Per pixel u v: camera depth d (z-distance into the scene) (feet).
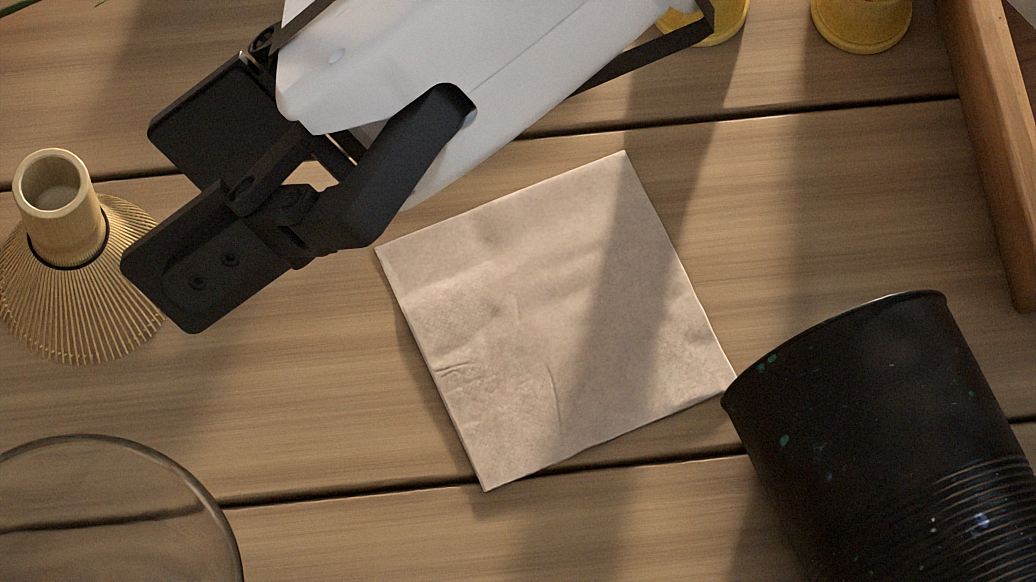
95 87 3.629
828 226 3.576
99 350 3.479
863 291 3.540
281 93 2.153
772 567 3.388
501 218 3.561
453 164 2.162
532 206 3.568
